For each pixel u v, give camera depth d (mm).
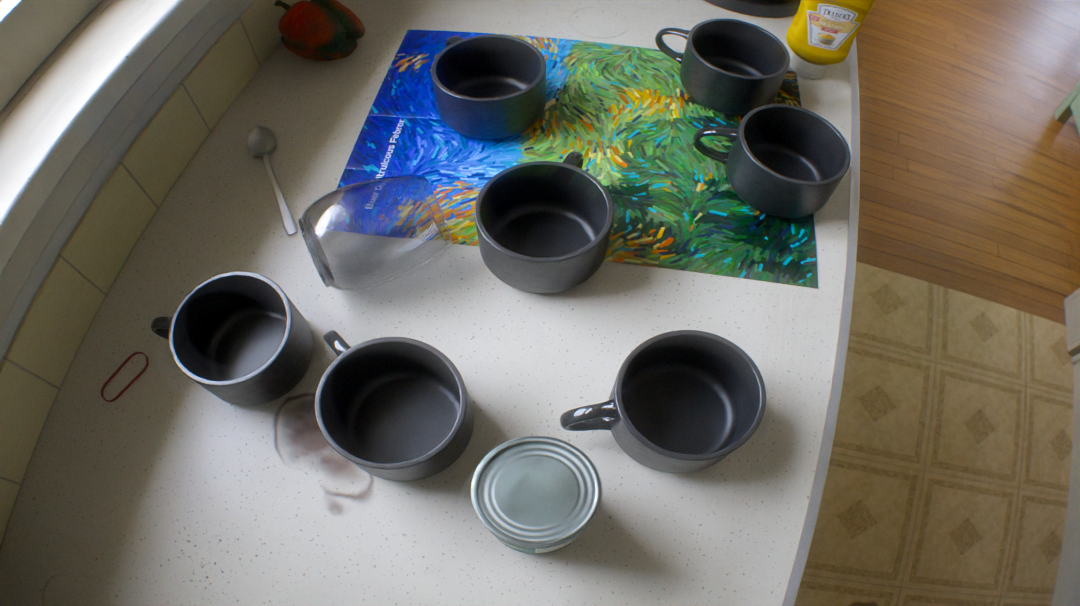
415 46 689
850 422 1425
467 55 616
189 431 498
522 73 636
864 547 1292
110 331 537
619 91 656
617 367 525
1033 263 1622
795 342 534
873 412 1434
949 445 1390
